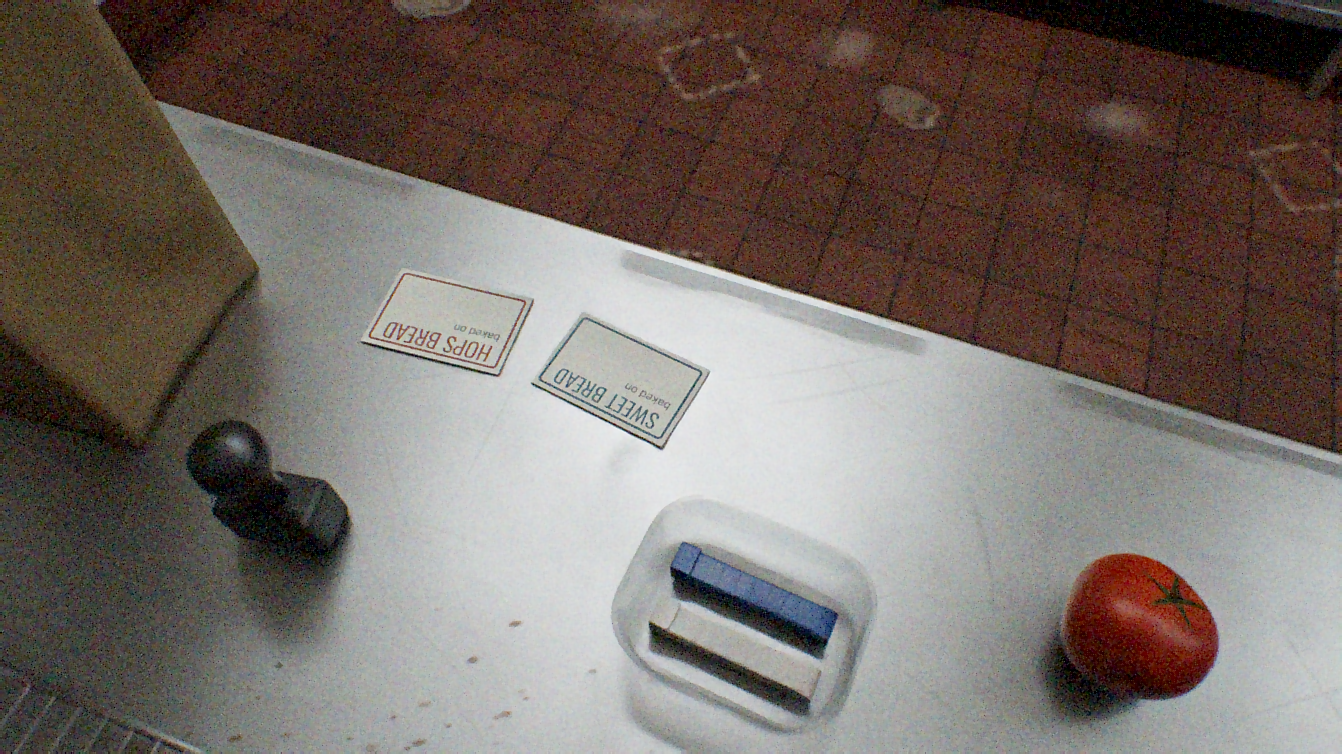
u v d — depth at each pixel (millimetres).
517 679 412
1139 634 367
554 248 545
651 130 1840
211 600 430
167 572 437
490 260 540
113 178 431
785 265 1657
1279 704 407
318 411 485
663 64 1946
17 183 391
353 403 488
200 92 1895
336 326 514
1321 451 475
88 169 419
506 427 480
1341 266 1661
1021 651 419
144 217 451
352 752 395
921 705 406
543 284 530
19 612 427
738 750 396
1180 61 1958
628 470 467
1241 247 1684
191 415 483
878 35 1999
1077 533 450
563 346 505
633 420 480
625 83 1914
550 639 421
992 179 1772
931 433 479
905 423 482
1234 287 1635
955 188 1759
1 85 370
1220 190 1759
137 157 436
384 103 1879
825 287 1631
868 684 411
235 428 379
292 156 584
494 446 474
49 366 407
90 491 460
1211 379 1531
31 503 456
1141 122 1858
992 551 445
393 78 1920
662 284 531
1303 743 399
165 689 409
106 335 453
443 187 571
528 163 1790
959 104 1884
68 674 412
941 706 406
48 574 437
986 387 494
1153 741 399
